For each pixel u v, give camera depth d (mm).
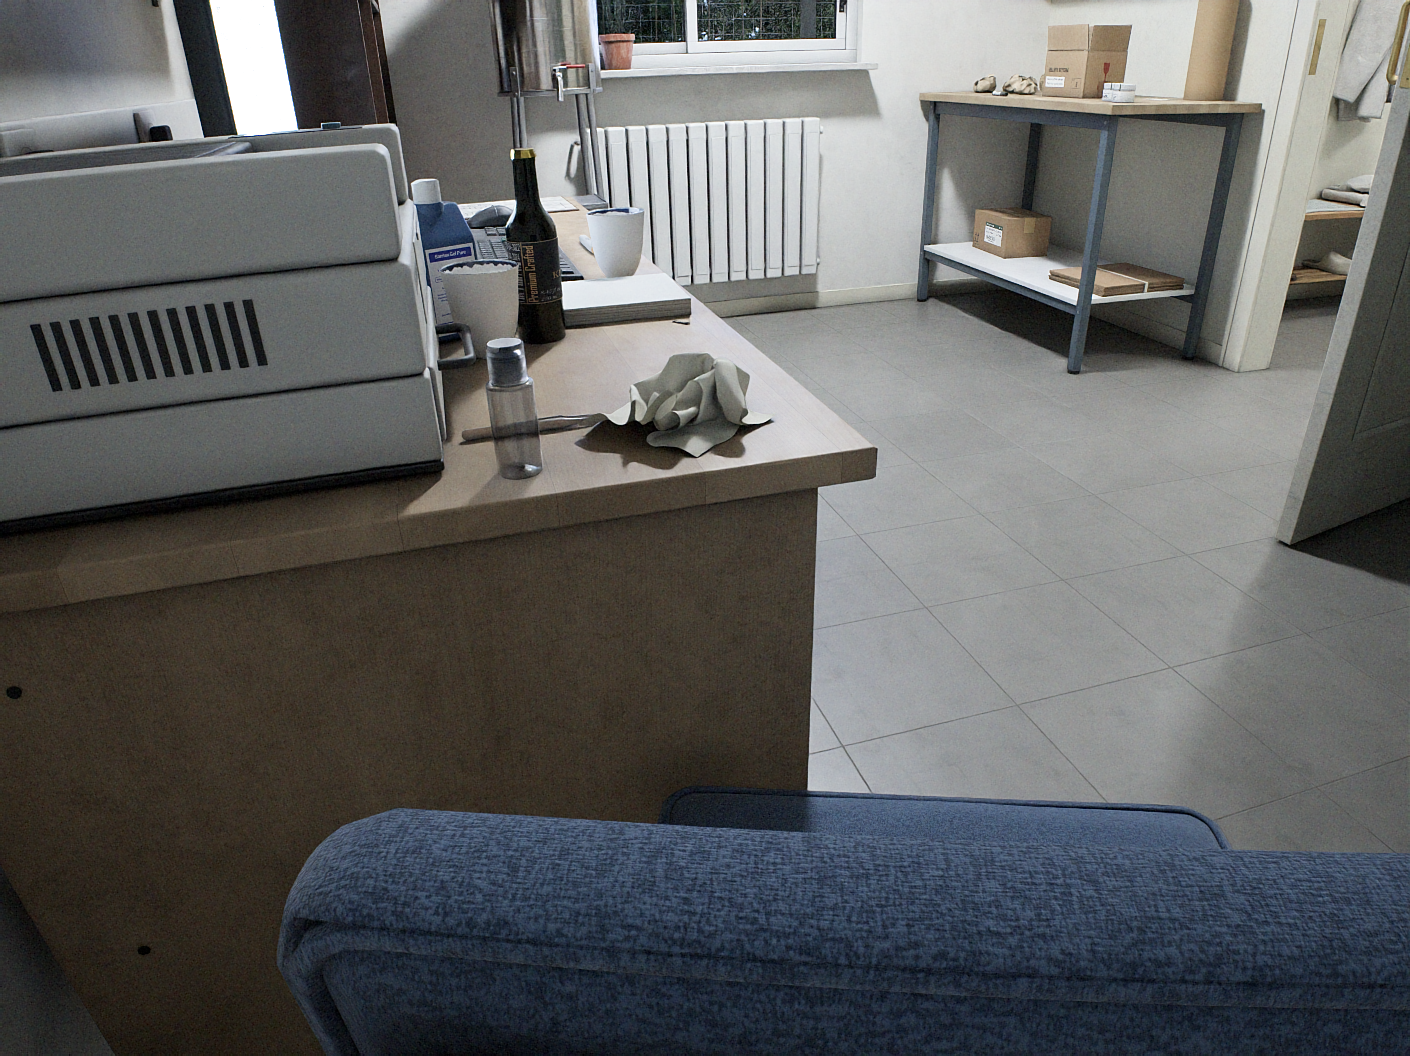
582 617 711
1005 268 3475
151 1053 792
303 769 702
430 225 949
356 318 603
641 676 753
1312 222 3833
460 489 648
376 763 718
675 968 137
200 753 670
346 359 613
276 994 800
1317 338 3432
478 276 872
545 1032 143
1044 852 145
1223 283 3088
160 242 549
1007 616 1787
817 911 137
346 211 572
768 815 724
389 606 660
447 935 141
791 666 793
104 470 599
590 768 782
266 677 658
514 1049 146
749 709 802
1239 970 127
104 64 1249
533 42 2748
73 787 653
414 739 718
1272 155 2788
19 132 852
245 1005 796
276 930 767
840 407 2867
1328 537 2025
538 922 139
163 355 578
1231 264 3041
